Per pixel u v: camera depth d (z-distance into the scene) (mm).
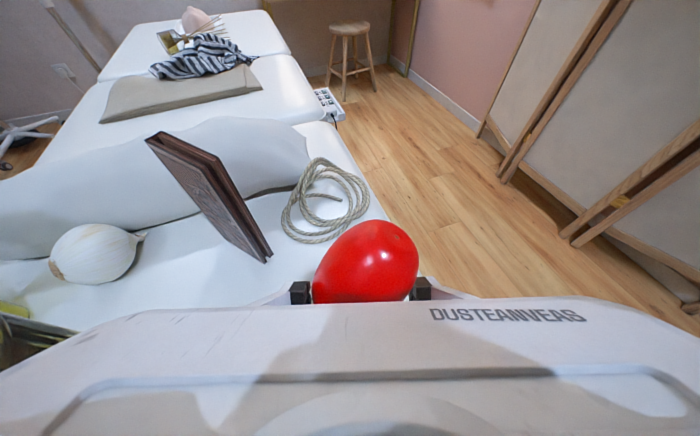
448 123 1678
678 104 667
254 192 419
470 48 1463
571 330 74
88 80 1741
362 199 429
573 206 990
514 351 66
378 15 2054
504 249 1052
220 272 352
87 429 52
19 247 331
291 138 412
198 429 51
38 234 329
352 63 2263
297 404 56
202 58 752
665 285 927
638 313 81
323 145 540
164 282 345
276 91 710
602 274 969
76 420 54
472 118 1588
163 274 353
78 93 1775
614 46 753
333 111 805
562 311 83
